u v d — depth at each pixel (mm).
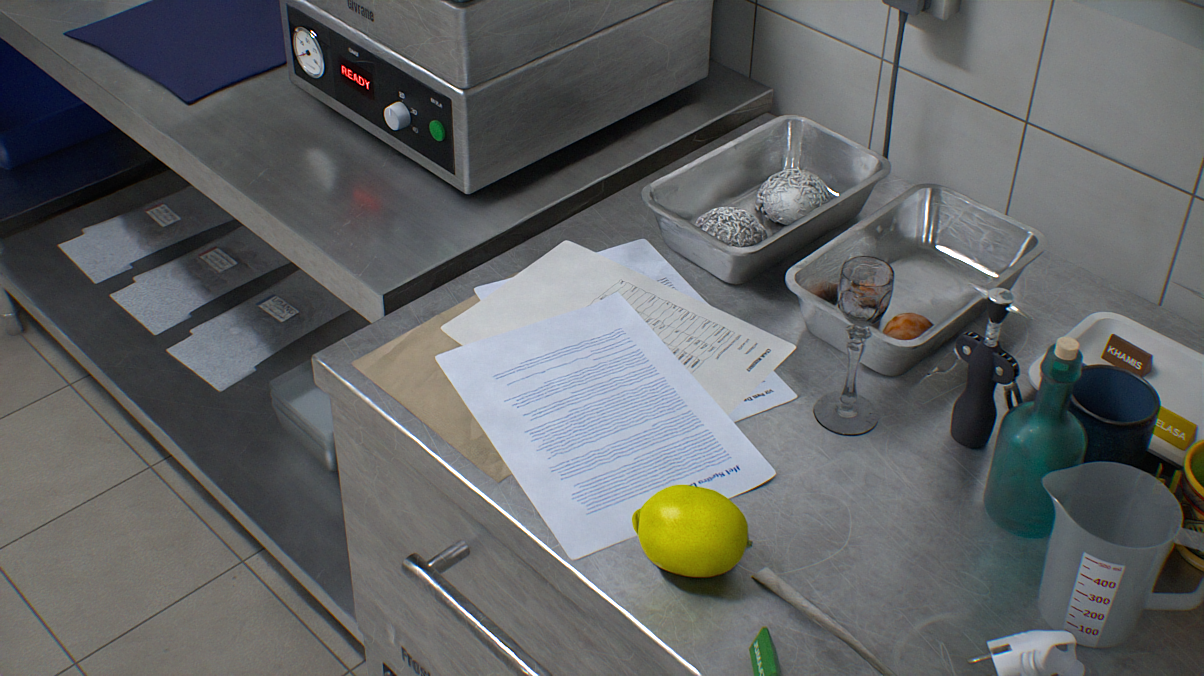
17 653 2225
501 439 1330
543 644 1328
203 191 1750
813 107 1847
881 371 1402
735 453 1315
